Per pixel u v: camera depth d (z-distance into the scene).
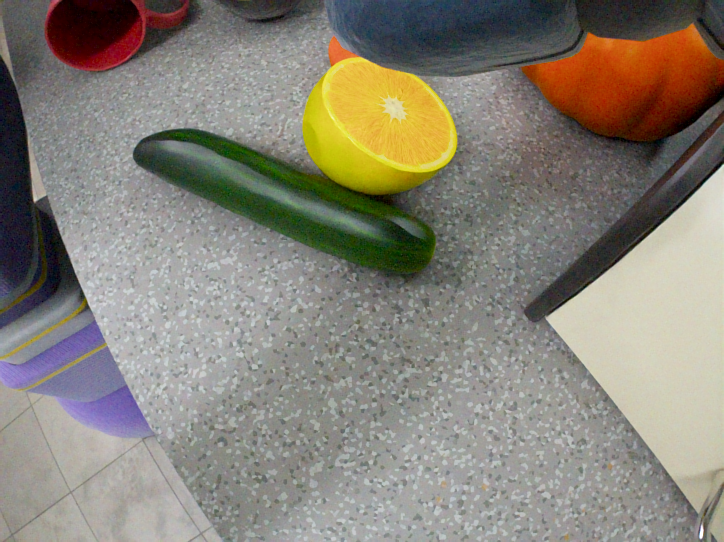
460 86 0.286
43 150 0.266
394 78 0.224
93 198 0.251
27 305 0.589
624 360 0.180
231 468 0.199
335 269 0.236
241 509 0.192
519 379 0.217
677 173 0.131
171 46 0.302
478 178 0.258
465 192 0.255
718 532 0.169
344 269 0.236
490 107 0.279
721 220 0.127
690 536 0.183
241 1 0.272
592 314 0.184
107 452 1.014
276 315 0.227
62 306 0.606
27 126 0.276
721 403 0.144
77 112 0.279
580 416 0.210
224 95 0.280
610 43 0.204
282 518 0.191
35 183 1.314
